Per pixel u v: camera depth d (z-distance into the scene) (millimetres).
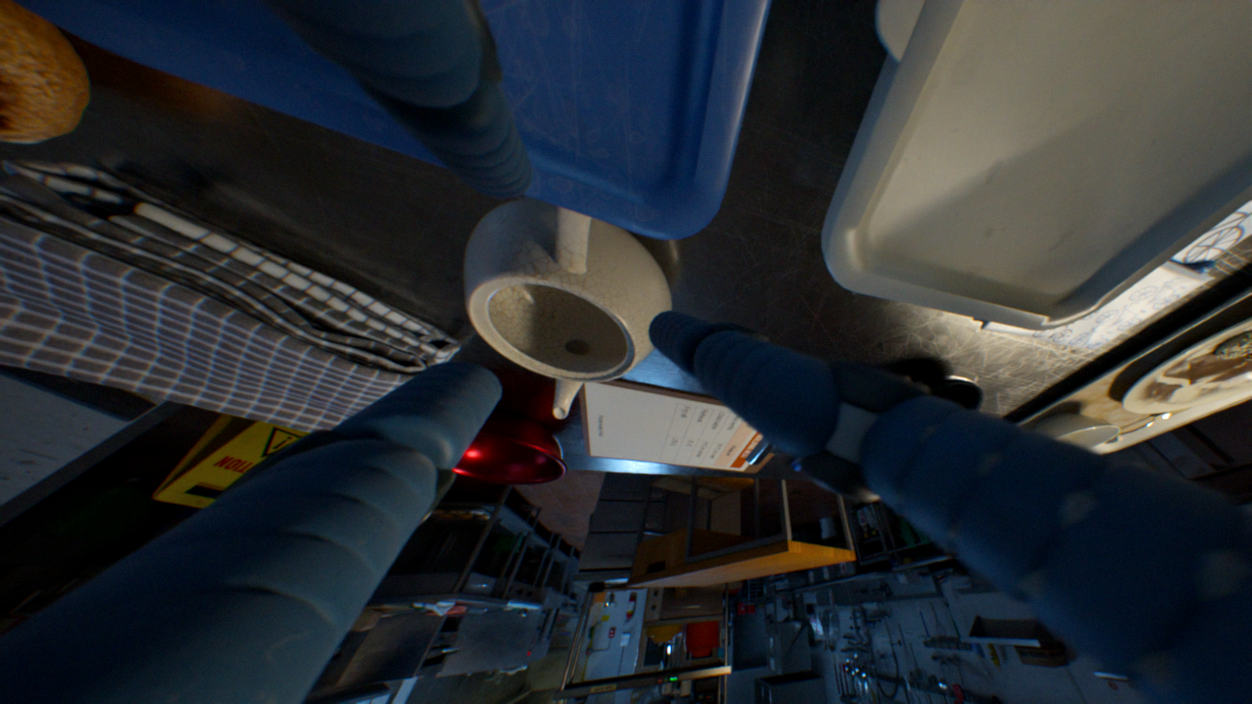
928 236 140
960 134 110
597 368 243
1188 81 103
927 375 382
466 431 56
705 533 1367
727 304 271
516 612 3479
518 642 3337
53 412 1017
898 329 313
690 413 402
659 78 92
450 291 241
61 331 179
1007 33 91
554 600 3967
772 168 191
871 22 146
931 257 148
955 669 2768
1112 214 138
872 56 155
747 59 85
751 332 68
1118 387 437
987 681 2497
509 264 152
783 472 612
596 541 1916
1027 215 135
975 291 162
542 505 3180
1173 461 1730
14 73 116
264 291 192
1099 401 467
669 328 80
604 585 1890
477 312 170
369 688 2211
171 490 1146
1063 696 2037
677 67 91
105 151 161
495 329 183
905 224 134
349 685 1973
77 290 161
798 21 144
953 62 94
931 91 99
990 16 88
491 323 178
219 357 196
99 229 156
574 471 2560
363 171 176
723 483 1781
